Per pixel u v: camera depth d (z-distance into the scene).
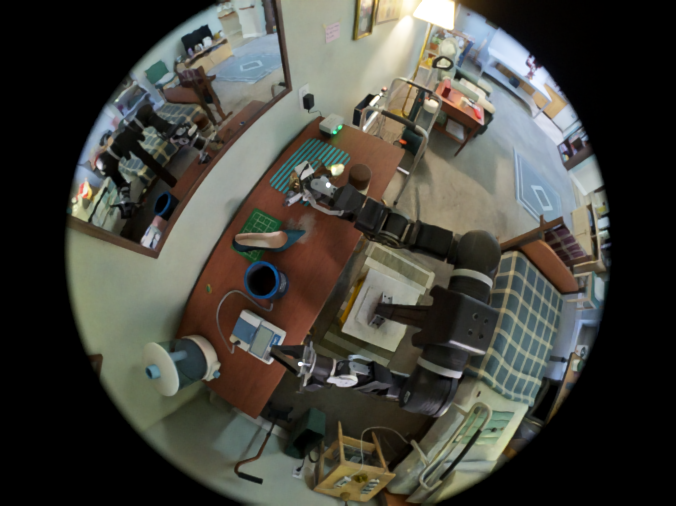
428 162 1.843
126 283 0.326
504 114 2.360
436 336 0.319
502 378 0.807
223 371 0.576
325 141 0.820
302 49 0.466
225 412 1.022
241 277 0.667
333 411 1.264
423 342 0.355
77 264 0.165
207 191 0.535
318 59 0.577
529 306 0.933
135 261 0.346
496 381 0.798
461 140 1.702
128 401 0.323
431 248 0.412
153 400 0.482
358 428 1.219
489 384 0.774
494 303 1.079
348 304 1.353
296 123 0.779
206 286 0.645
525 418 0.892
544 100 2.496
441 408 0.254
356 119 1.217
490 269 0.326
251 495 0.409
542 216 1.014
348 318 1.011
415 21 0.992
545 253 0.882
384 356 1.391
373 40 0.771
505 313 0.930
